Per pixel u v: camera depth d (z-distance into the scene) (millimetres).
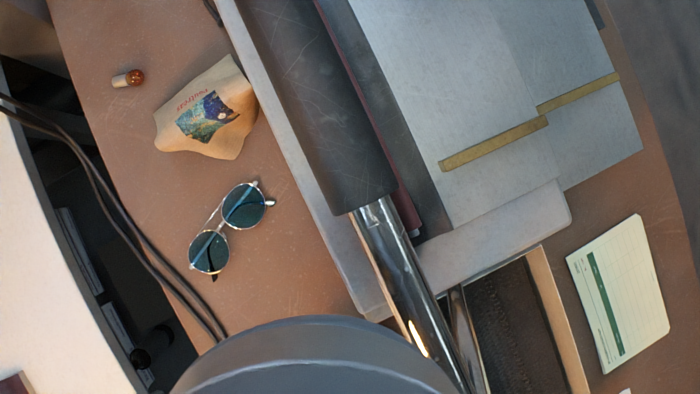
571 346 526
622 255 606
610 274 607
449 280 383
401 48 357
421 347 169
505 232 384
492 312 552
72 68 520
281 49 150
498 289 553
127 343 1204
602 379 630
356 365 72
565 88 506
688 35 1539
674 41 1535
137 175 542
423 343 169
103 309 1164
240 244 562
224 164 552
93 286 1159
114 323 1183
